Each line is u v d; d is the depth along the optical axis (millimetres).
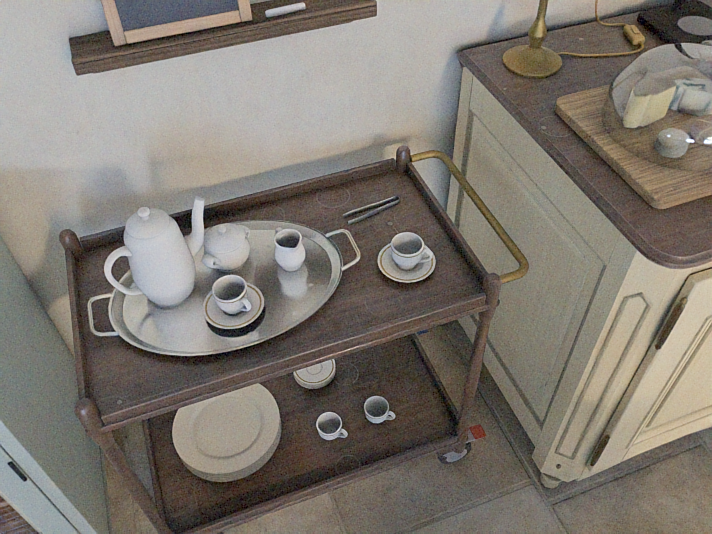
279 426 1611
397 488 1755
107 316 1231
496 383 1818
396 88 1507
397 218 1397
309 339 1185
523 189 1385
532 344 1544
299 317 1215
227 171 1501
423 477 1774
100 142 1336
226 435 1603
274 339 1187
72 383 1645
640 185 1101
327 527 1689
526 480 1764
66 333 1678
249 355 1164
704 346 1304
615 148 1165
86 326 1216
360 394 1734
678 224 1062
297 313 1221
